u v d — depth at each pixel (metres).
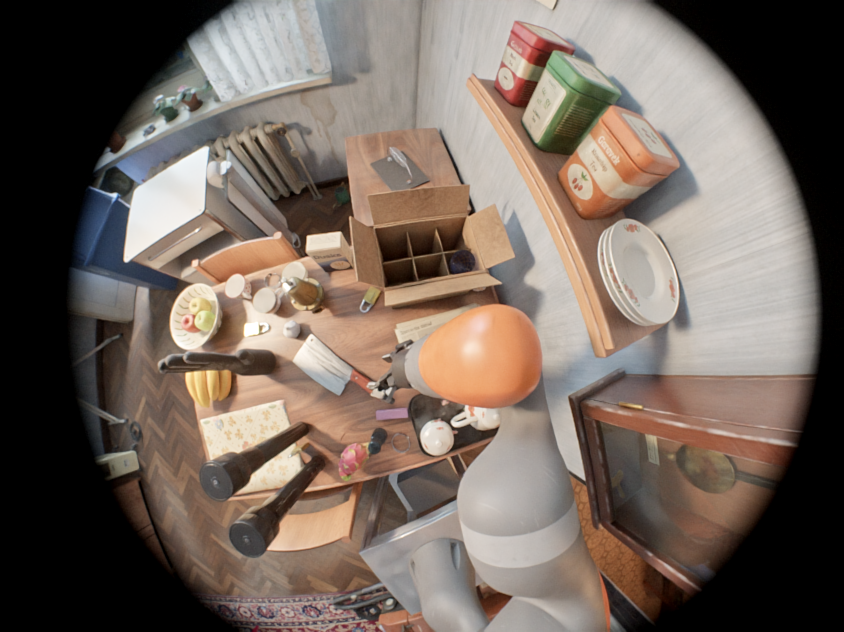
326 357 0.619
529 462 0.188
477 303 0.734
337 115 1.023
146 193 0.490
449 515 0.570
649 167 0.149
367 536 0.578
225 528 0.908
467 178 0.776
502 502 0.158
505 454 0.211
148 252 0.494
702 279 0.187
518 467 0.185
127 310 0.997
